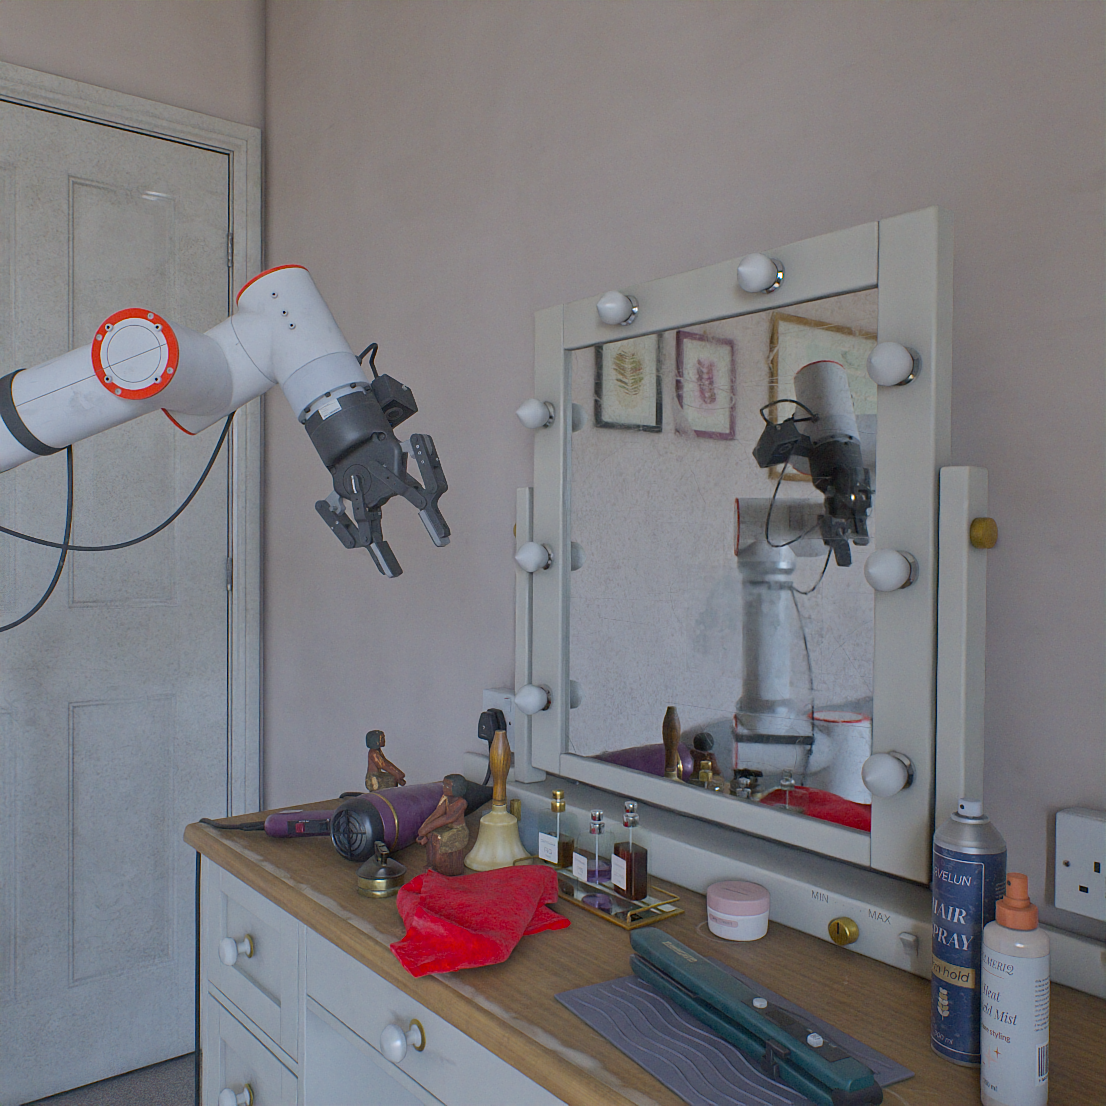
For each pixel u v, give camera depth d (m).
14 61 2.023
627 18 1.403
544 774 1.445
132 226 2.171
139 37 2.169
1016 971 0.696
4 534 2.036
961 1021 0.775
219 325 1.014
